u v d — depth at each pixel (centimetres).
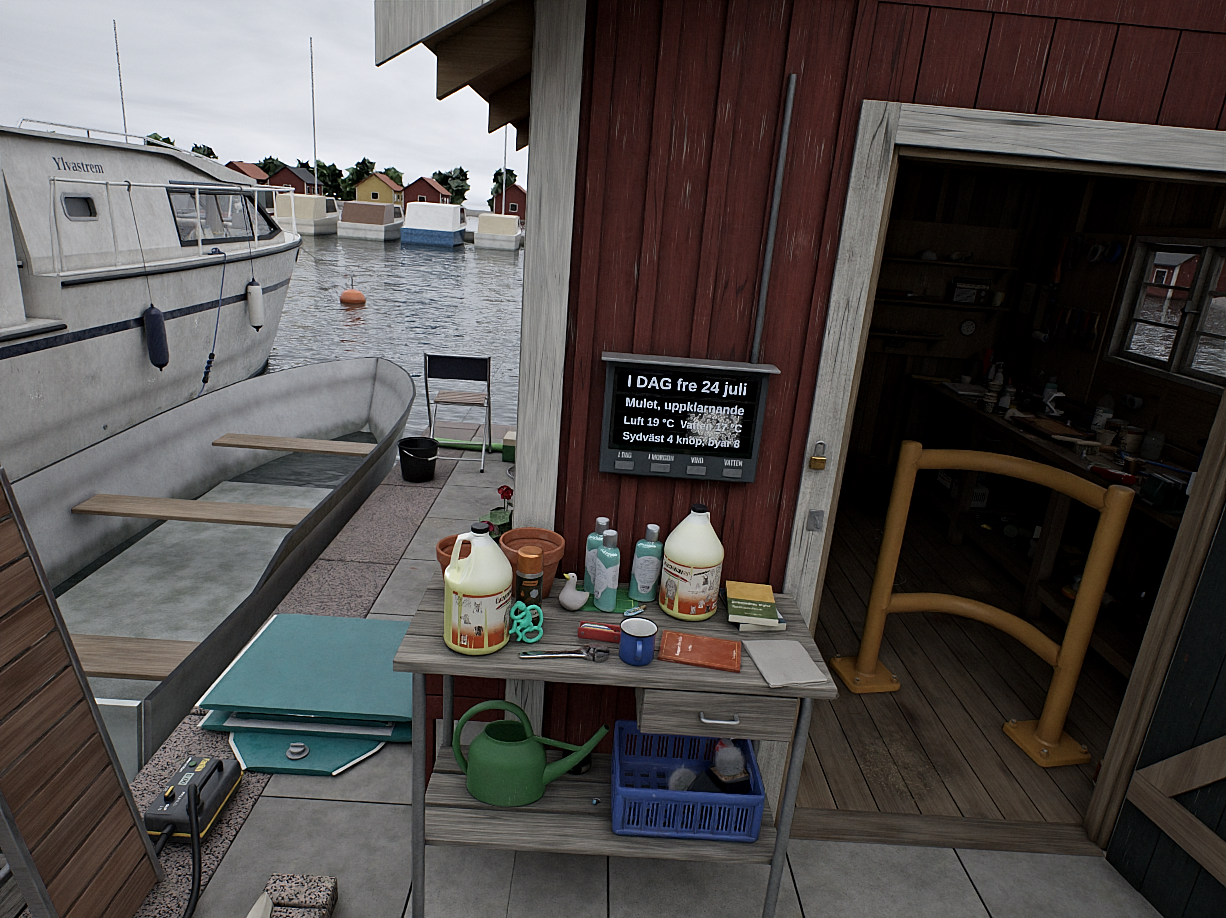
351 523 446.7
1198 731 213.4
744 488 209.9
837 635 367.4
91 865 185.9
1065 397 483.4
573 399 202.0
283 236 954.2
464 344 1278.0
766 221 188.8
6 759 166.0
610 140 184.3
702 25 177.0
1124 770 240.5
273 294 922.6
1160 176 186.8
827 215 188.5
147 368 661.4
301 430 707.2
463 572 171.9
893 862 237.2
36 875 169.4
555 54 176.3
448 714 220.7
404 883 216.0
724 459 203.0
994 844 246.7
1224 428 210.4
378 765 259.7
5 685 168.2
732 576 217.9
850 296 192.9
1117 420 412.4
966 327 555.1
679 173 186.6
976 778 277.2
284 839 227.2
